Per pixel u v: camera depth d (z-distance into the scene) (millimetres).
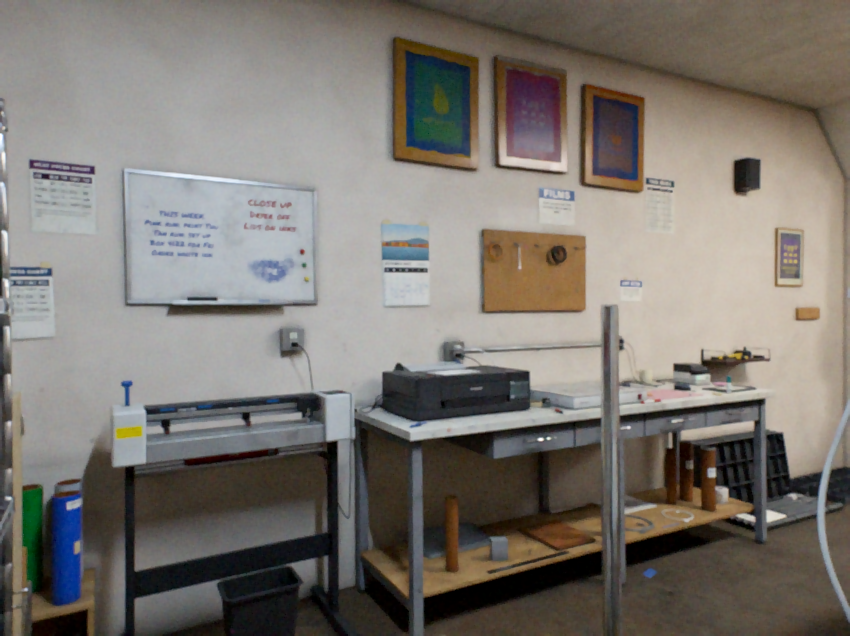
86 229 2421
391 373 2762
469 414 2671
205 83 2634
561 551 2903
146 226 2515
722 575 3102
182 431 2404
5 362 1264
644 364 3978
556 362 3614
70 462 2405
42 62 2352
